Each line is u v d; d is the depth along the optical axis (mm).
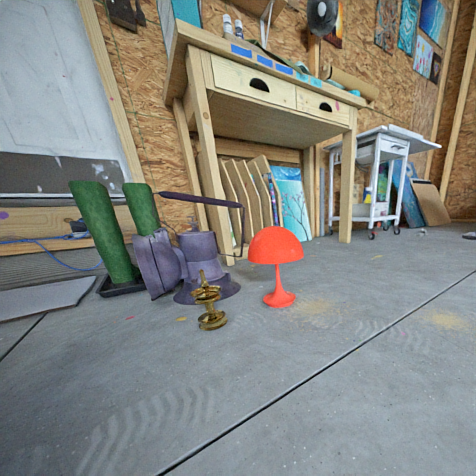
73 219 1043
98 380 350
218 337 457
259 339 444
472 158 2655
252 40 853
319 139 1453
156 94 1109
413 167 2707
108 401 310
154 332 486
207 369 365
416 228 2332
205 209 1357
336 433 253
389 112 2226
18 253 796
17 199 986
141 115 1097
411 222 2372
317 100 1090
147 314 575
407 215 2356
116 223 698
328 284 744
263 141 1447
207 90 815
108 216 662
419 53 2226
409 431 252
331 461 226
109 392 325
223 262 1100
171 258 583
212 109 967
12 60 889
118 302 662
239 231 1150
